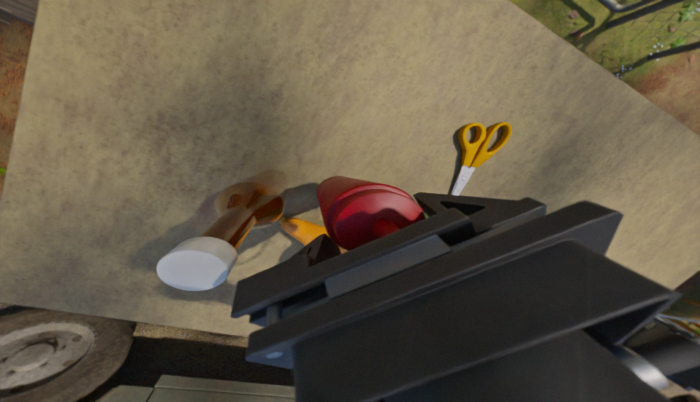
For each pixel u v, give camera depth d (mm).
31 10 357
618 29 1269
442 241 67
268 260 375
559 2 1180
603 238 59
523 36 293
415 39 278
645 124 366
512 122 336
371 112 305
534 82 317
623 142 374
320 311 62
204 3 241
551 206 407
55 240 317
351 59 278
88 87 256
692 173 419
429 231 69
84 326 1368
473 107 320
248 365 1947
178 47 252
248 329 428
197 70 263
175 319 397
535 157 364
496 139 343
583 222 53
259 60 266
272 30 257
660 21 1281
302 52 269
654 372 55
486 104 321
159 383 1241
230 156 304
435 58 290
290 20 256
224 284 382
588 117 349
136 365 1783
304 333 59
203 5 241
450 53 289
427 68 293
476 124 317
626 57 1335
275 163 315
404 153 333
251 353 60
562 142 360
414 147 332
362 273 70
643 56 1346
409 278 59
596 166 386
